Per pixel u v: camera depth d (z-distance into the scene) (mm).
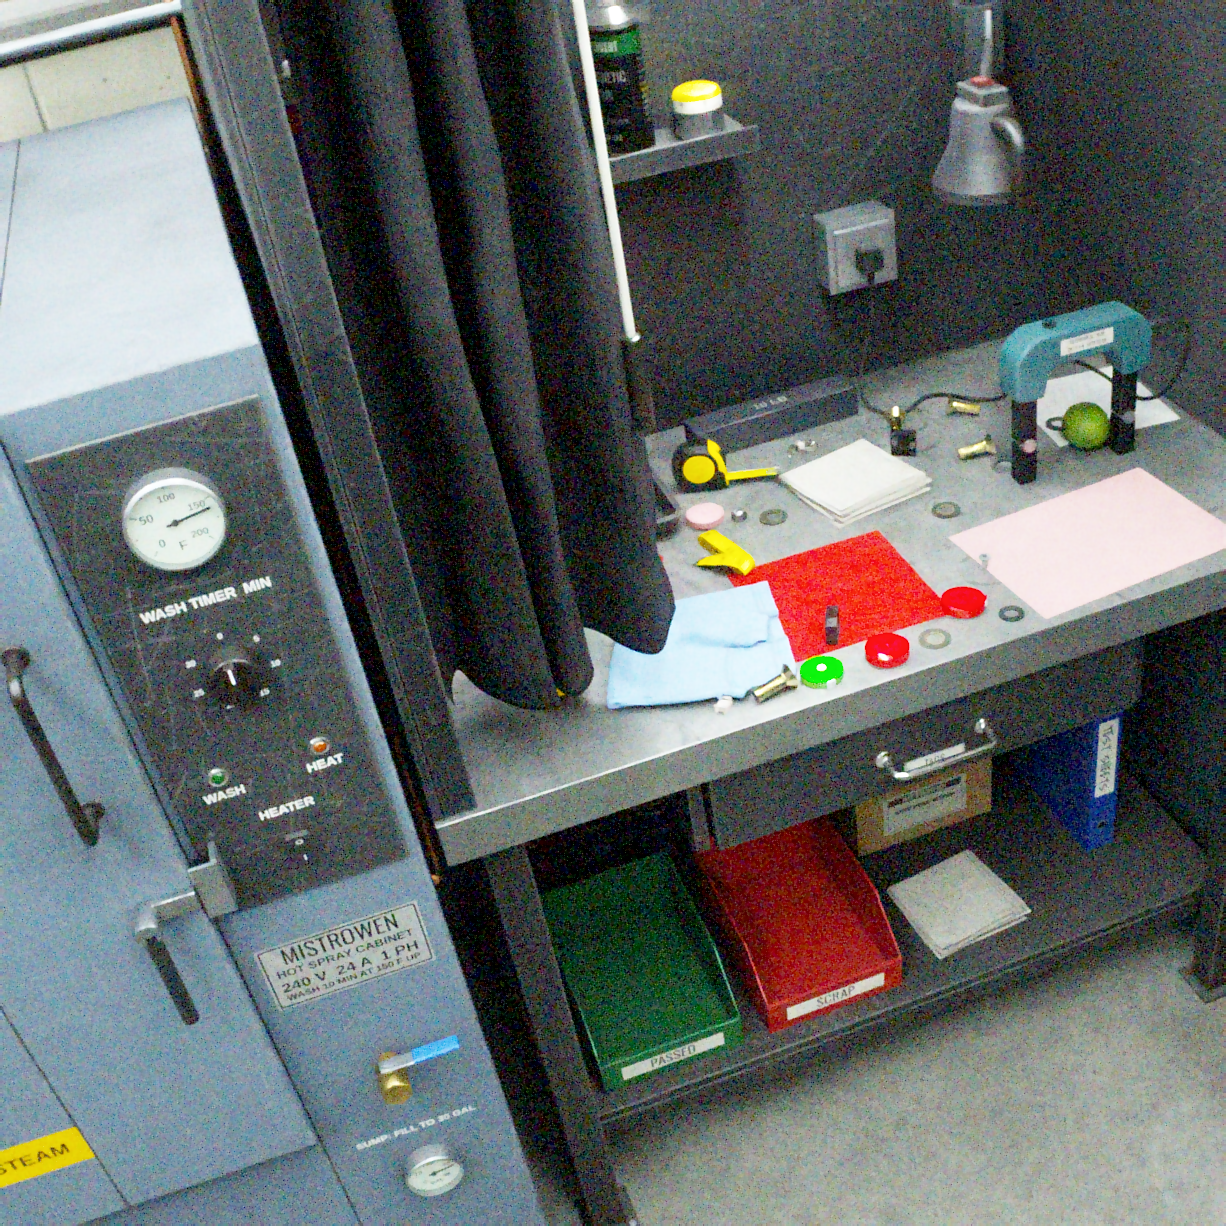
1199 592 1754
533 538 1501
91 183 1458
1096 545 1815
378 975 1459
